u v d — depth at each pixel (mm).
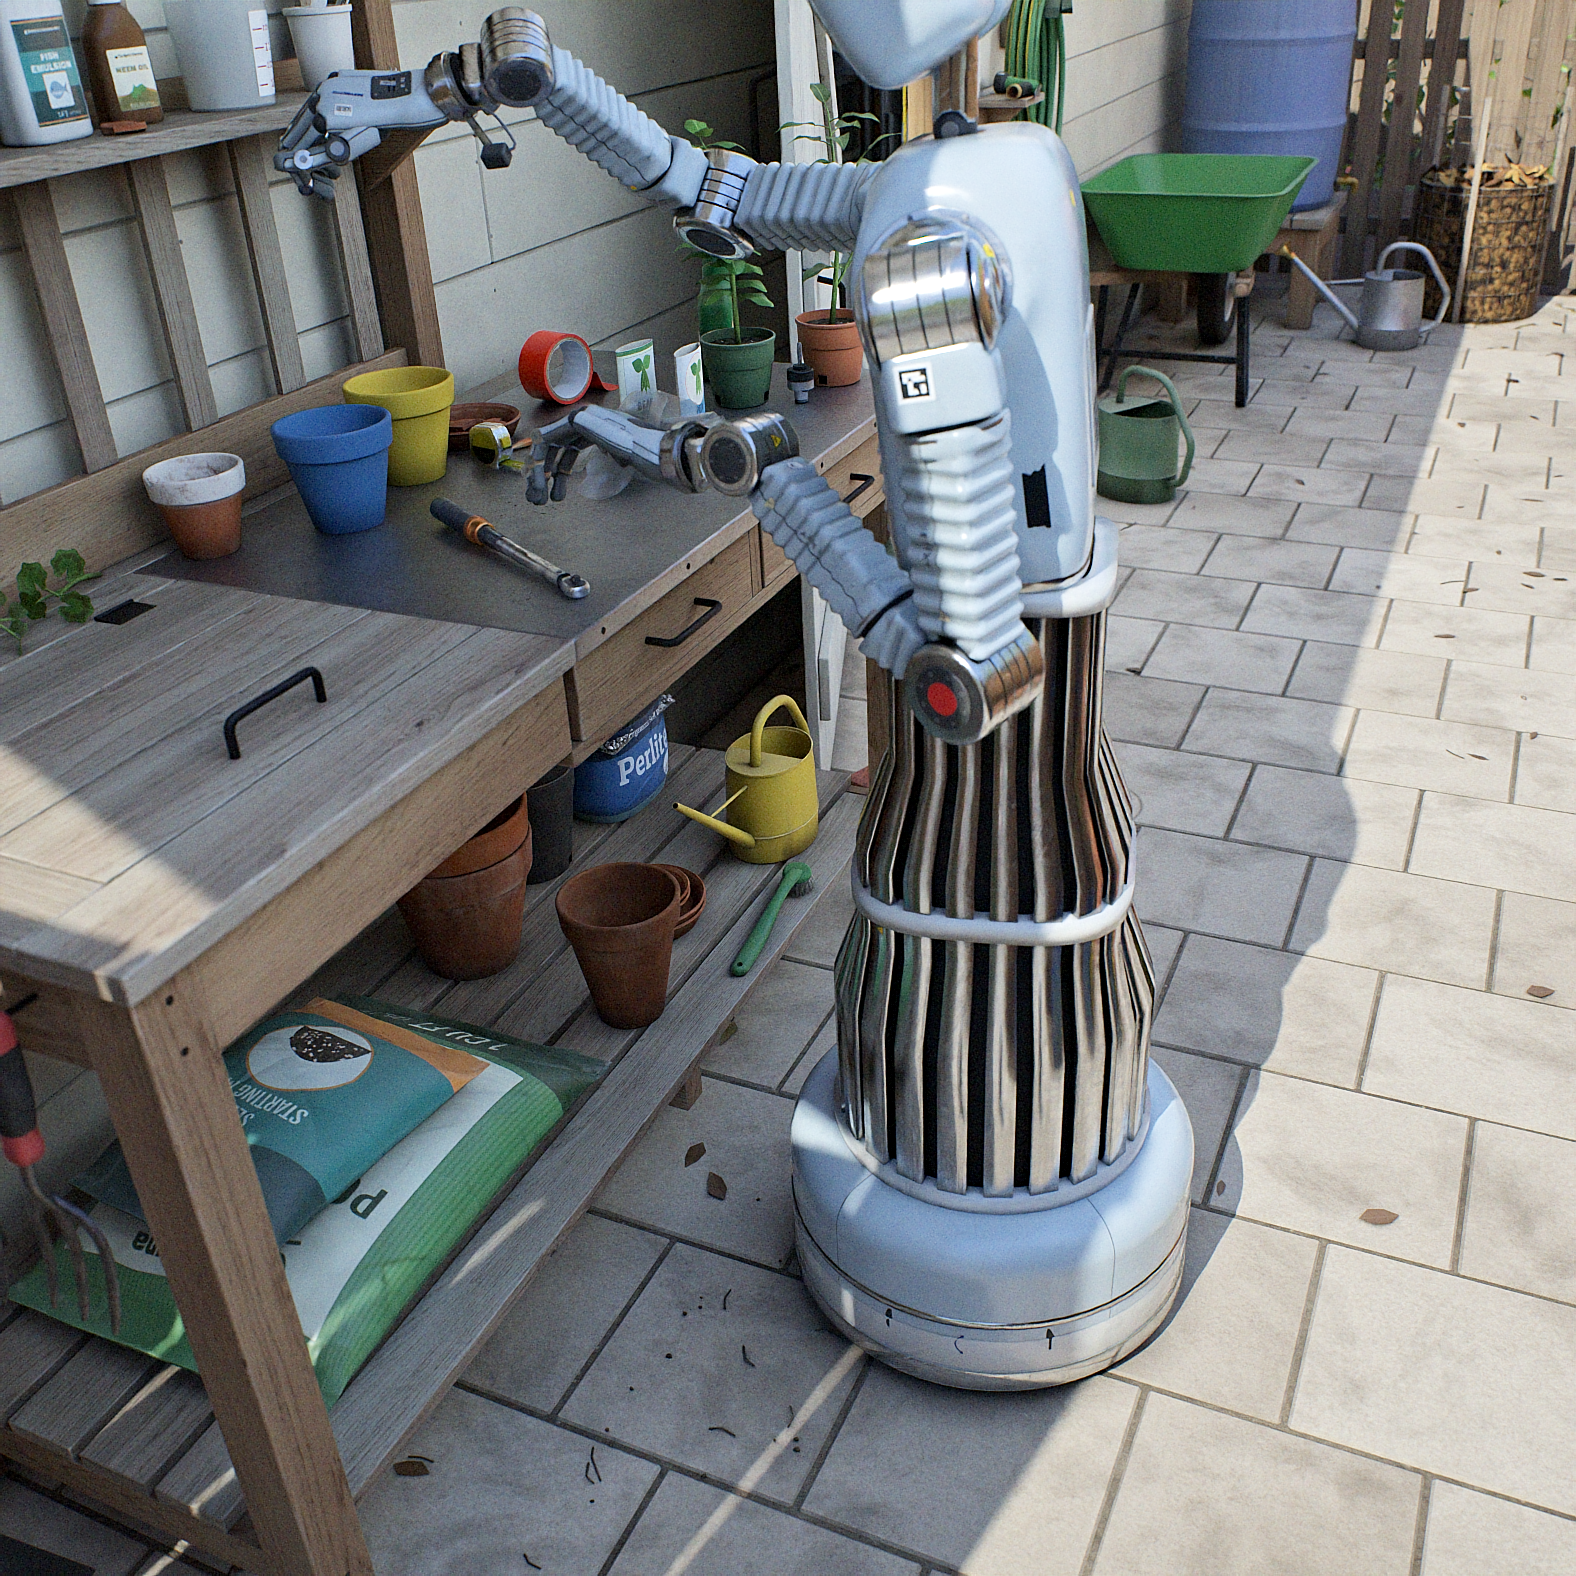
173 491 1627
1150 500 4232
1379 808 2808
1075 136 4862
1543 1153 2036
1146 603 3658
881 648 1359
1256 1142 2084
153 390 1759
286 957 1200
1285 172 5216
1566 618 3481
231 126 1549
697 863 2347
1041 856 1496
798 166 1613
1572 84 5740
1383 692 3204
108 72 1485
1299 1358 1779
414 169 1985
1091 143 5038
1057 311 1259
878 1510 1634
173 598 1593
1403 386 5103
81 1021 1087
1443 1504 1604
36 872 1135
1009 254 1232
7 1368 1573
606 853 2385
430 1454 1720
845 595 1364
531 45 1477
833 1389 1771
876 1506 1638
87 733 1331
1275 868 2656
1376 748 3001
